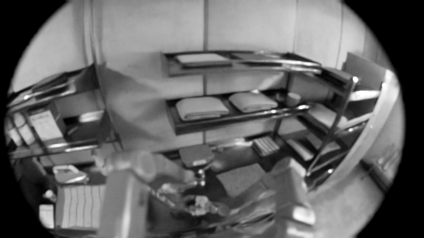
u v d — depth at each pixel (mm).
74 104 800
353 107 1256
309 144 1406
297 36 923
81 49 632
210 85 1007
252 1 707
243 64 715
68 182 935
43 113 593
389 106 1074
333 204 1595
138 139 1099
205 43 828
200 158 1115
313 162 1034
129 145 1107
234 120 857
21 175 650
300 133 1546
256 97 980
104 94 837
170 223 794
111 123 917
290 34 903
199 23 745
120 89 853
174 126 750
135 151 360
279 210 365
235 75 1009
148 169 375
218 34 812
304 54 1035
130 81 845
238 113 914
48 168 961
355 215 1332
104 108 870
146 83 882
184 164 1184
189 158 1115
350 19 875
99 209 801
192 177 644
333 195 1719
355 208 1430
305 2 741
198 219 825
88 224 686
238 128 1305
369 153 1935
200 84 984
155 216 826
